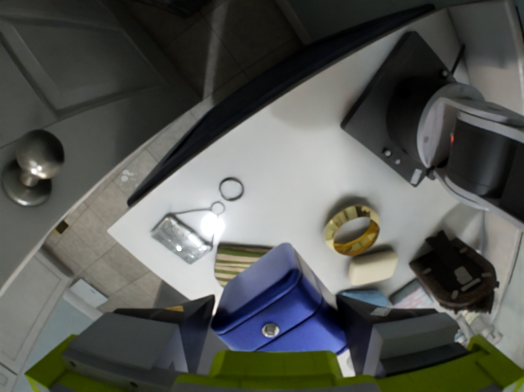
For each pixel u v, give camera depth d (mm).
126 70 519
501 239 321
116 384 53
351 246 340
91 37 424
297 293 117
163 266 342
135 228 303
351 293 400
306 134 262
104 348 62
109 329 73
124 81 489
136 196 317
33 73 238
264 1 826
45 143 165
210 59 931
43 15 281
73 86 314
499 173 118
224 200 294
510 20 123
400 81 223
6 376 582
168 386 54
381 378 65
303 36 850
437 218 345
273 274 132
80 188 252
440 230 360
